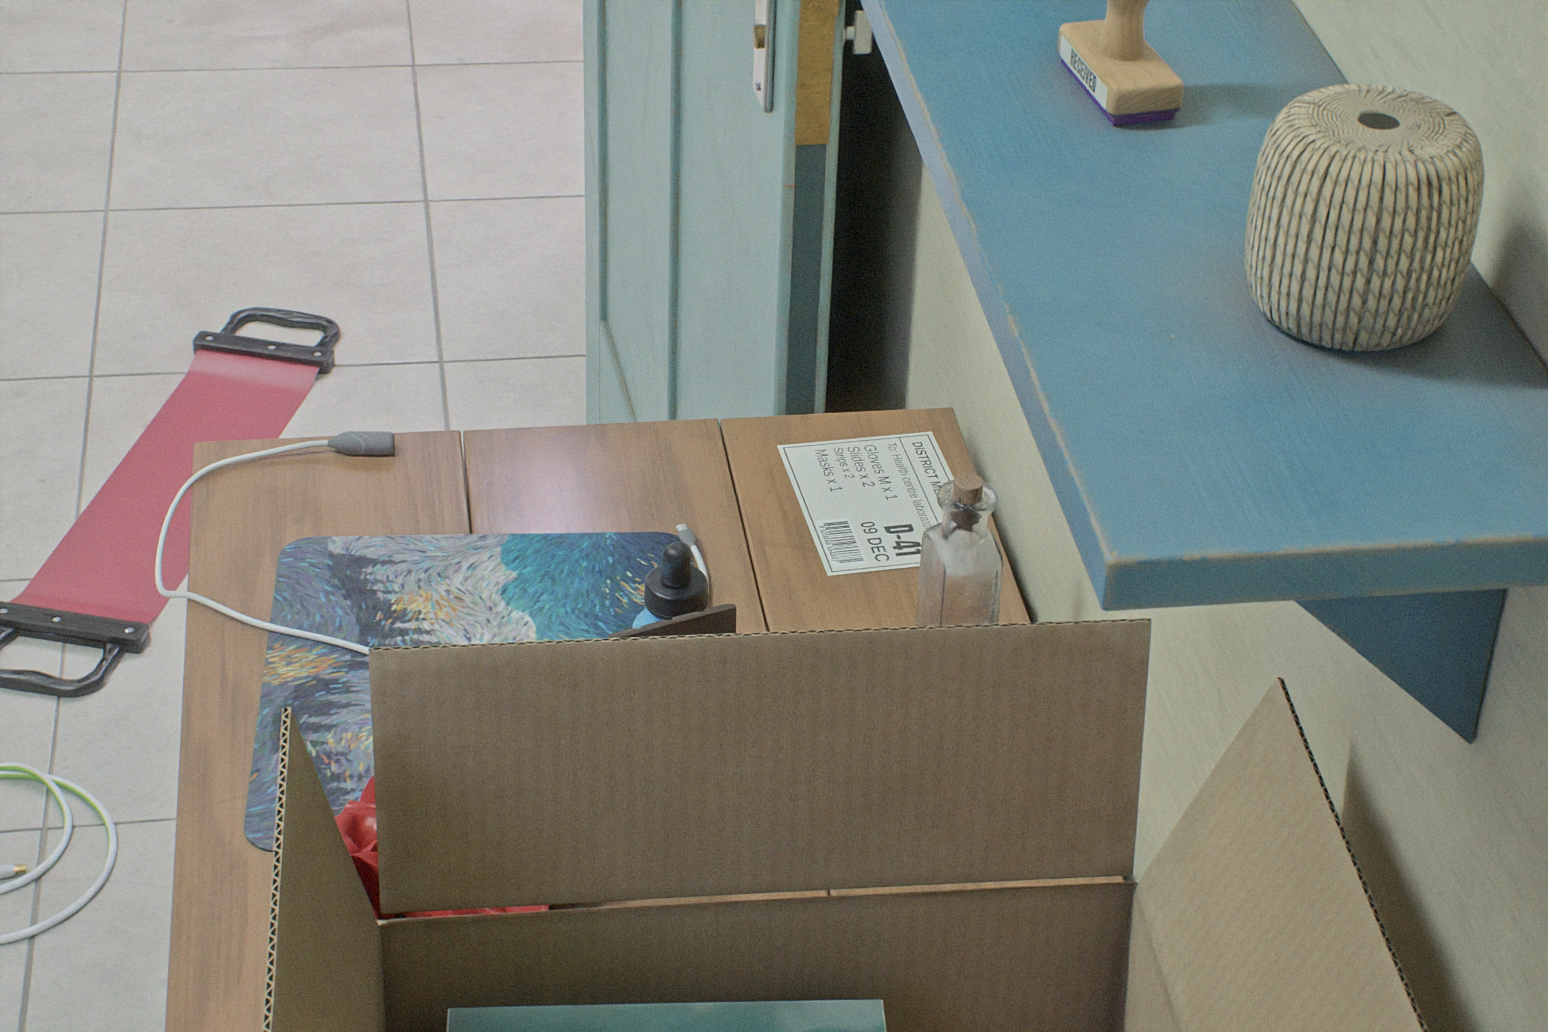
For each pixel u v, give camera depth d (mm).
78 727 2824
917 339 2087
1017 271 1008
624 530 1775
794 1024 1207
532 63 4092
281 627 1669
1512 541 882
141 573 3036
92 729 2822
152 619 2963
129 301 3499
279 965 1008
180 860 1510
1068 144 1091
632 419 2917
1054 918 1238
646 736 1173
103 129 3866
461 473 1820
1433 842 1101
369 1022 1130
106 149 3820
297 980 1029
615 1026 1202
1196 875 1182
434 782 1170
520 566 1735
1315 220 942
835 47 1939
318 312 3497
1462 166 938
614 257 2973
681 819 1191
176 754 2794
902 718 1183
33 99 3928
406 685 1150
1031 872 1223
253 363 3375
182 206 3701
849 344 2390
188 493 3163
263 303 3509
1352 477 906
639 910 1209
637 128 2725
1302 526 882
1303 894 1102
